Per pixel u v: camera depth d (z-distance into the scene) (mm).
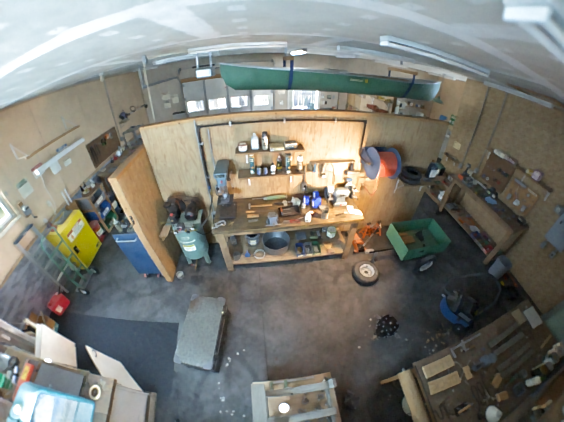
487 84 2190
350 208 2666
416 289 2567
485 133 2912
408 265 2910
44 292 1967
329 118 2302
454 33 599
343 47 2202
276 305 2517
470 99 3075
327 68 5443
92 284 2520
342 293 2626
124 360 1762
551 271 1725
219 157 2445
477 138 3129
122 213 3814
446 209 3710
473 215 3451
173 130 2146
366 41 1548
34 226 1989
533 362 870
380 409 1460
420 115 6568
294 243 3113
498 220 2464
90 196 2925
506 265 2380
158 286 2648
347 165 2730
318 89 3013
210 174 2569
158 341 2028
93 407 804
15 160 1650
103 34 584
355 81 2790
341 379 1769
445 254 3012
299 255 2899
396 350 1947
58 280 2159
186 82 5404
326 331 2226
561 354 737
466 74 2342
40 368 878
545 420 289
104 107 3693
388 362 1851
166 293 2573
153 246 2301
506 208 2574
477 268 2698
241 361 1949
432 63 2293
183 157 2371
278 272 2919
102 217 3271
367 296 2563
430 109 6771
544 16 131
